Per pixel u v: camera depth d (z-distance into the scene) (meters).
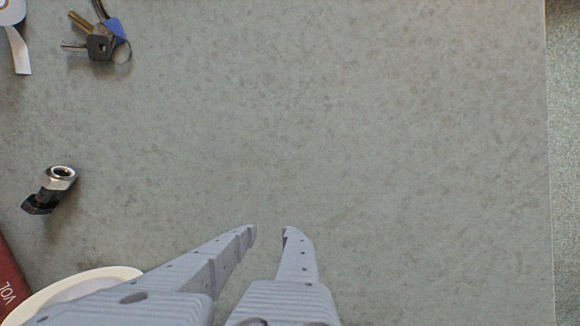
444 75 0.170
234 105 0.189
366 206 0.194
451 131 0.177
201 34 0.181
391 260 0.200
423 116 0.177
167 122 0.197
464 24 0.163
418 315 0.207
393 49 0.170
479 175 0.181
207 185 0.204
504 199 0.182
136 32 0.186
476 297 0.199
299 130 0.187
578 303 0.919
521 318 0.198
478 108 0.172
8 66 0.201
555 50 0.773
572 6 0.747
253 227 0.104
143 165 0.206
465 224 0.188
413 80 0.173
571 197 0.851
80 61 0.194
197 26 0.180
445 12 0.163
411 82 0.173
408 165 0.184
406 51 0.170
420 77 0.172
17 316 0.161
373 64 0.173
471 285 0.197
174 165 0.203
